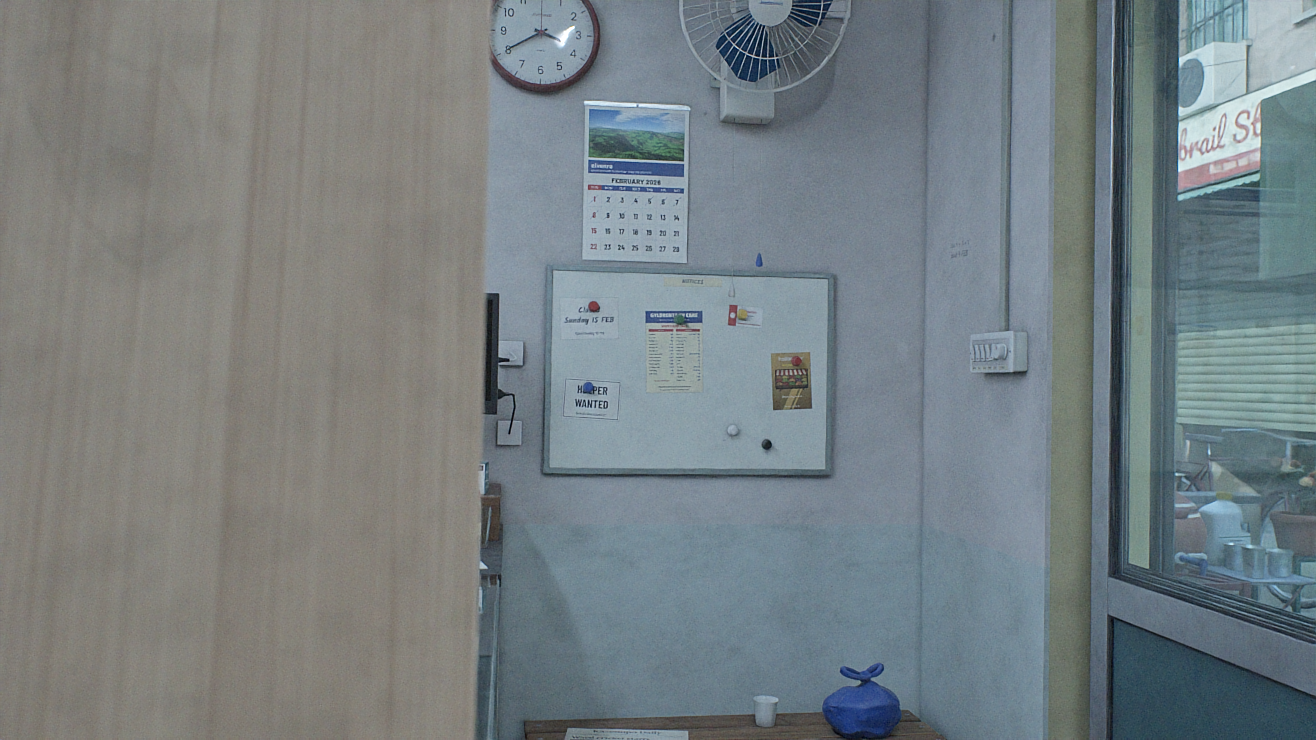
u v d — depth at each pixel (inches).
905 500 110.50
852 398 109.89
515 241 105.47
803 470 108.40
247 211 19.10
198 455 18.20
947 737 103.30
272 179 19.27
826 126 109.91
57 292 18.39
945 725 103.82
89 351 18.28
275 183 19.26
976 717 97.07
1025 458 88.82
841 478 109.62
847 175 110.14
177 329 18.54
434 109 19.93
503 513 104.95
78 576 17.58
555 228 106.02
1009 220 92.37
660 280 106.81
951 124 105.13
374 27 20.08
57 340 18.24
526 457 105.33
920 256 111.08
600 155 106.54
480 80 20.16
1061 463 85.66
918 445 110.77
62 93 19.05
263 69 19.63
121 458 18.02
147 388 18.29
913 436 110.71
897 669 110.14
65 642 17.37
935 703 106.32
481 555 85.56
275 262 18.99
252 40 19.71
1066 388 85.81
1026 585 88.24
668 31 107.83
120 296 18.52
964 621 99.99
